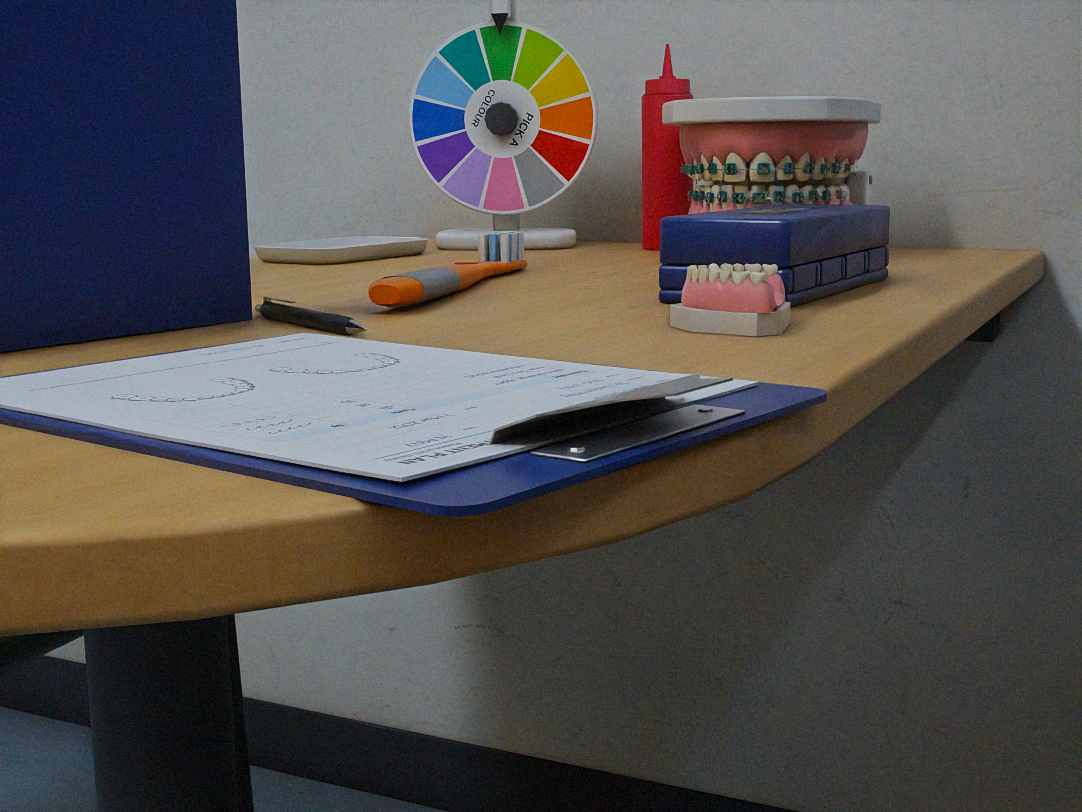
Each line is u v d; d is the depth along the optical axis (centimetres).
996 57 131.0
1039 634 138.6
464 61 138.8
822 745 151.4
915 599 143.8
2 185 67.8
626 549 158.1
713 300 72.8
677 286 87.3
